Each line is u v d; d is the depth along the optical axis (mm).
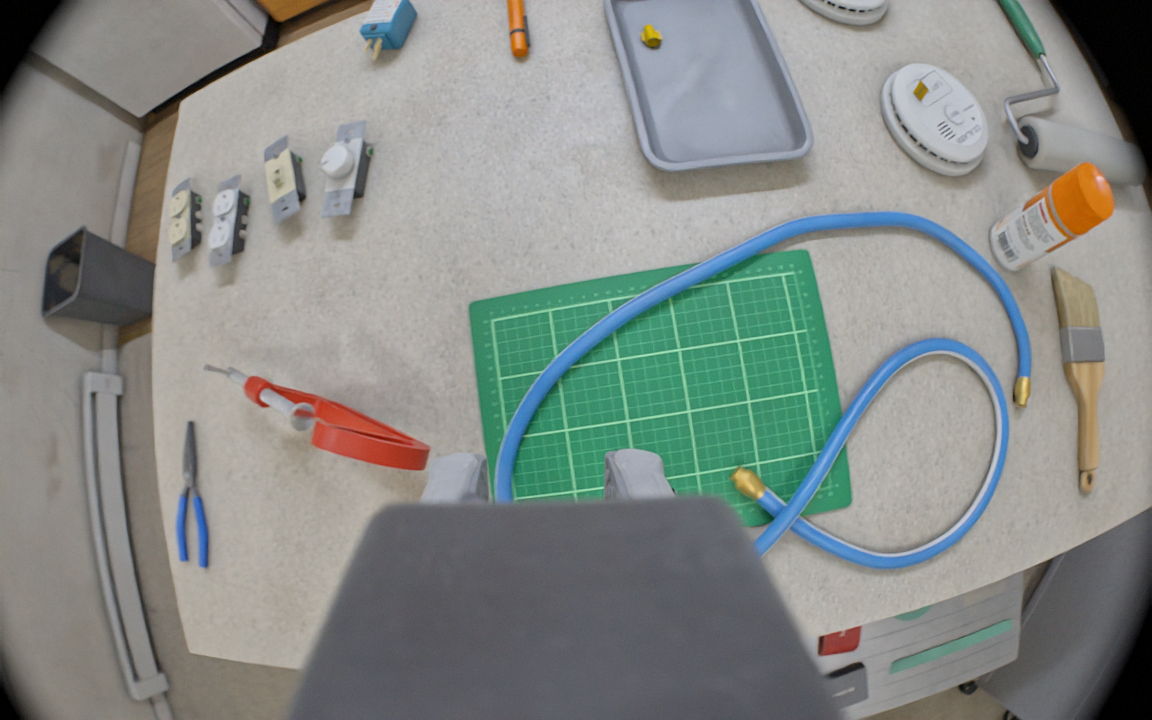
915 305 426
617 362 462
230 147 563
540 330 474
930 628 750
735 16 472
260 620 499
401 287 502
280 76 562
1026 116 378
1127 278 375
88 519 1429
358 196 514
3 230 1091
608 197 479
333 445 347
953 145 394
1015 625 713
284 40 1697
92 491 1439
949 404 413
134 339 1675
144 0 1092
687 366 452
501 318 481
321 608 488
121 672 1368
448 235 499
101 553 1413
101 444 1500
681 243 465
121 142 1673
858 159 445
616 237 474
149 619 1571
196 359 539
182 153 581
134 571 1591
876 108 445
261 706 1464
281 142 518
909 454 417
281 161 513
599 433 459
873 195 440
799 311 441
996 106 420
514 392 473
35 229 1249
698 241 463
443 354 489
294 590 495
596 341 455
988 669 714
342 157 476
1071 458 380
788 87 435
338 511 493
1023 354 390
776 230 439
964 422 409
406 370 494
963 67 429
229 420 523
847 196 444
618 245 473
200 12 1274
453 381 486
